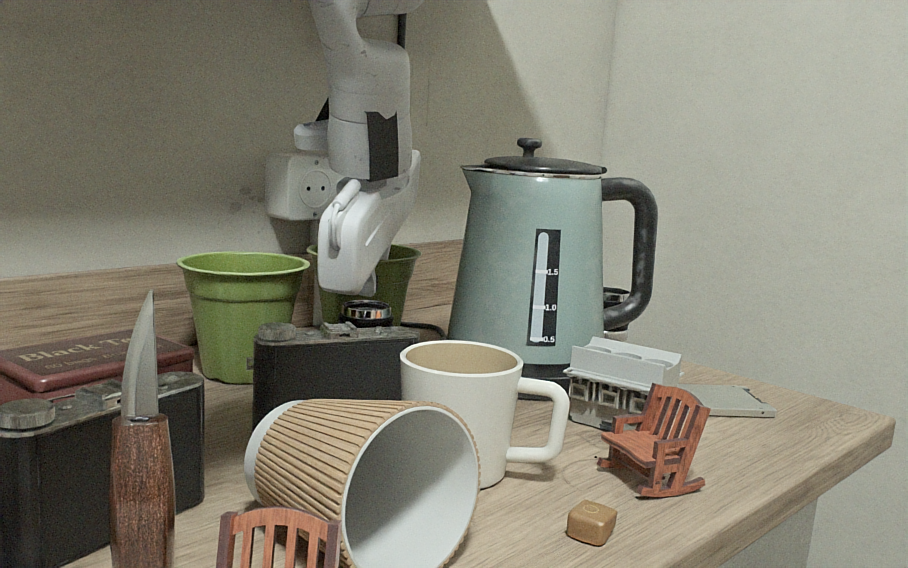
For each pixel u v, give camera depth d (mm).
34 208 745
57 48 733
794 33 1110
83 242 782
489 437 563
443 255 1110
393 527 495
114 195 794
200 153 848
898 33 1023
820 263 1118
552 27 1195
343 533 412
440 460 495
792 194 1134
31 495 428
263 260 822
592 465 629
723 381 864
